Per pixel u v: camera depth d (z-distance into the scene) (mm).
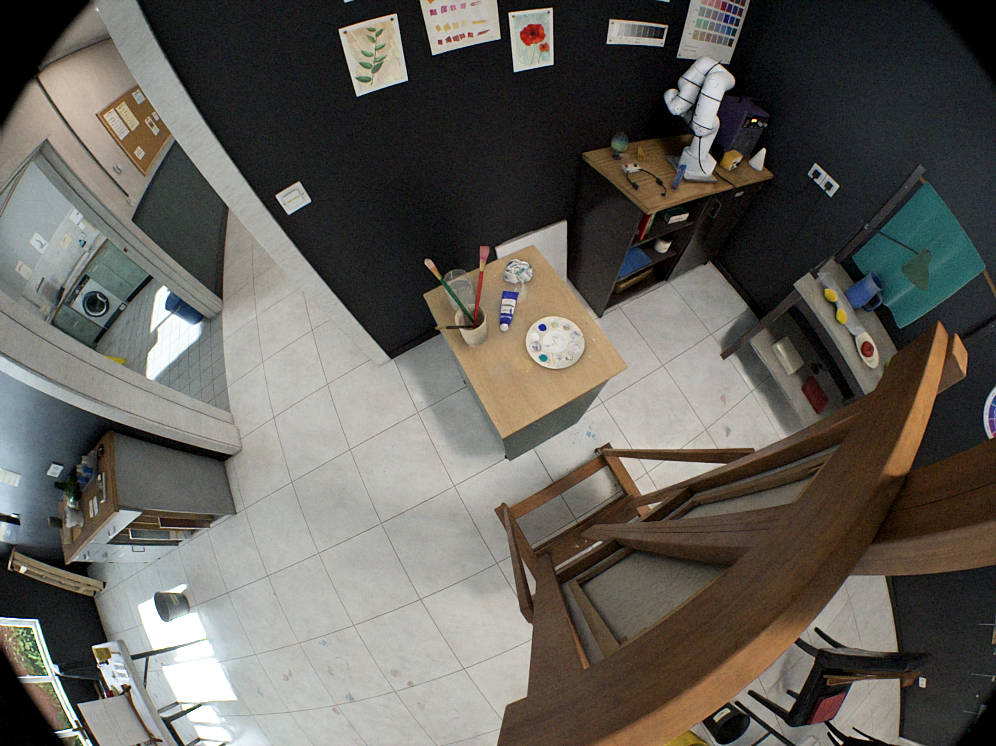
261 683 1157
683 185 1095
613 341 1832
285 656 1251
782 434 1608
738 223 1635
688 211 1379
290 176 700
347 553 1485
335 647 1299
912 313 768
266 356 1886
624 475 1445
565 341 947
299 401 1773
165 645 1127
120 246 1025
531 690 184
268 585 1402
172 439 1191
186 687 1016
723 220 1451
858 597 1172
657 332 1846
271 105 491
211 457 1544
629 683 111
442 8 465
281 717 1075
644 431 1658
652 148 1187
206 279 1916
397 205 1014
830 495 138
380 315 1480
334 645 1303
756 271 1702
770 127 1041
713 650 98
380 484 1607
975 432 508
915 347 160
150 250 1241
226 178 563
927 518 63
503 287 1025
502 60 682
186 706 932
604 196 1229
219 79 340
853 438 169
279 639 1288
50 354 423
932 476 76
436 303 1014
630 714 87
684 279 1973
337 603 1390
